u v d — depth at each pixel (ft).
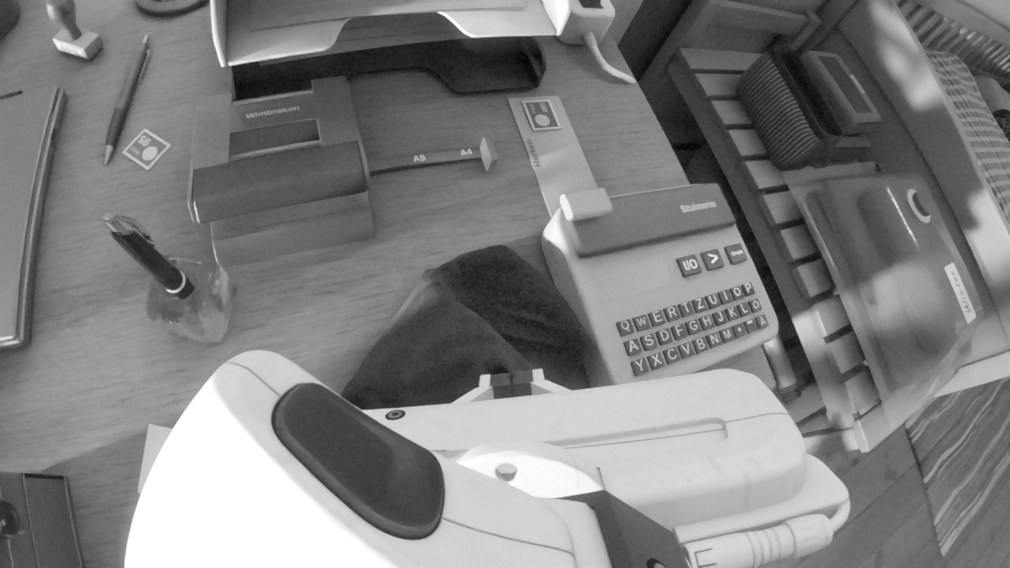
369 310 1.047
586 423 0.546
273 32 0.989
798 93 2.733
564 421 0.557
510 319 1.080
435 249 1.142
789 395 3.331
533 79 1.393
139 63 1.087
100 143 1.002
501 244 1.191
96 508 0.727
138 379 0.851
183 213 1.007
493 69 1.376
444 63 1.341
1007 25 4.263
